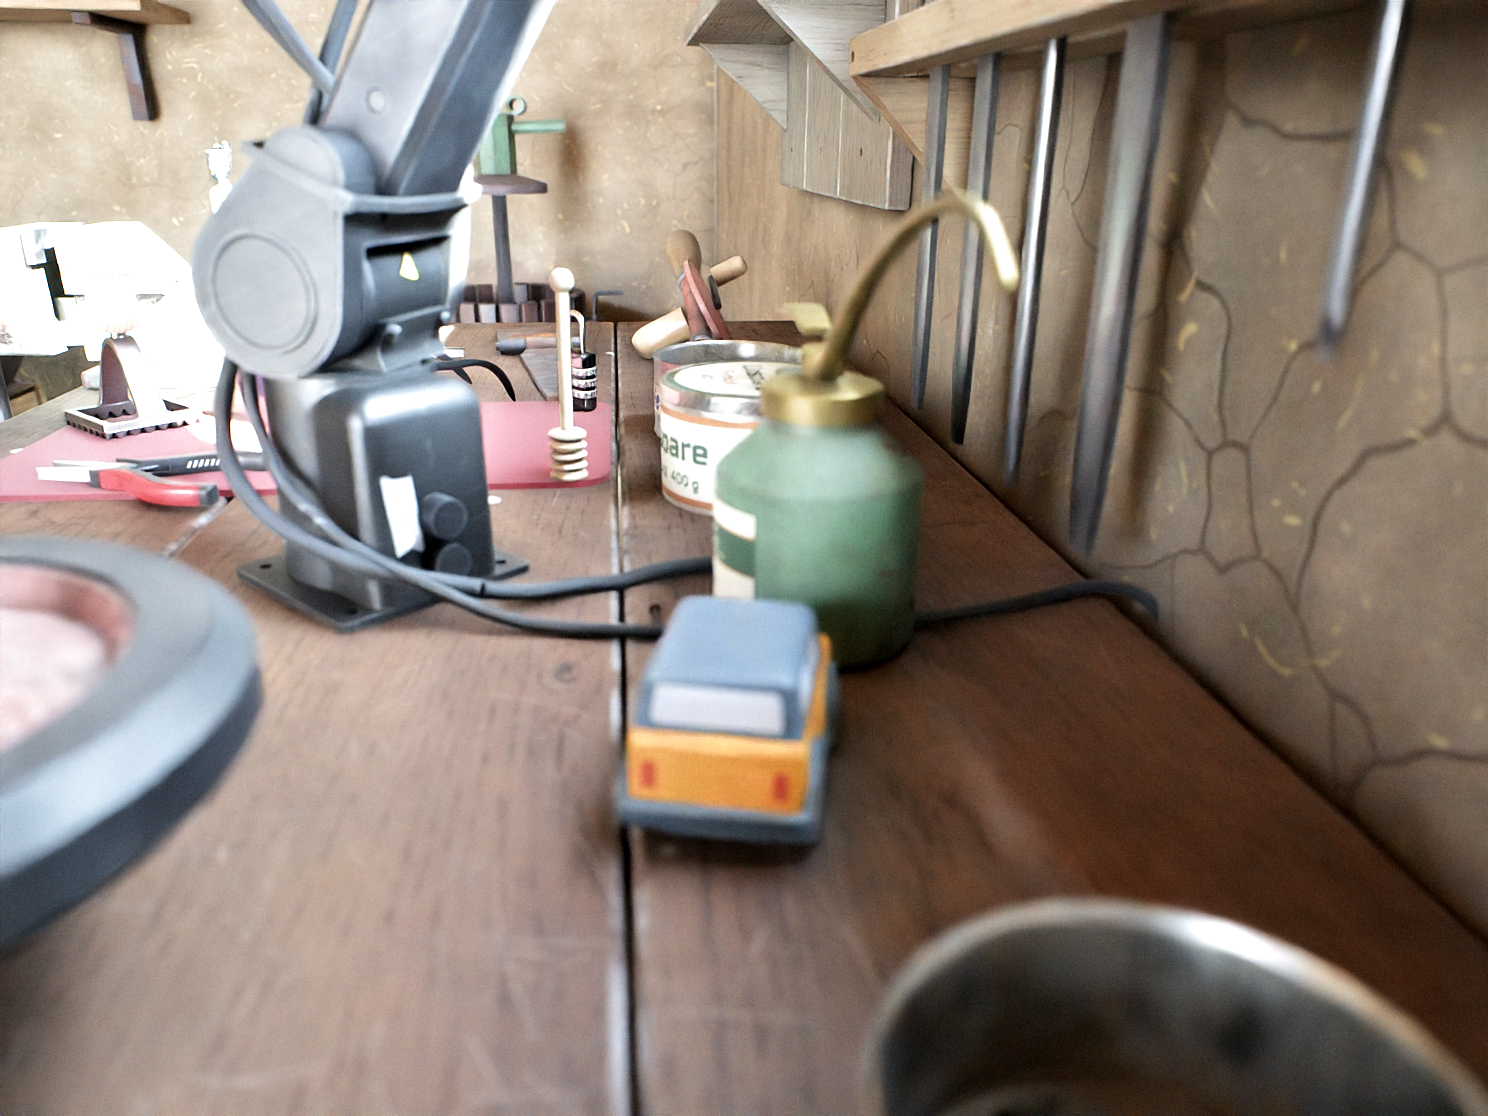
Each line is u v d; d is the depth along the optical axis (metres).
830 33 0.774
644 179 2.298
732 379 0.550
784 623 0.291
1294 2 0.300
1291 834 0.291
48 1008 0.228
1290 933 0.254
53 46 2.086
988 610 0.420
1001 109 0.609
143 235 0.846
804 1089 0.211
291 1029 0.224
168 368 0.799
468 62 0.360
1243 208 0.378
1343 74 0.324
